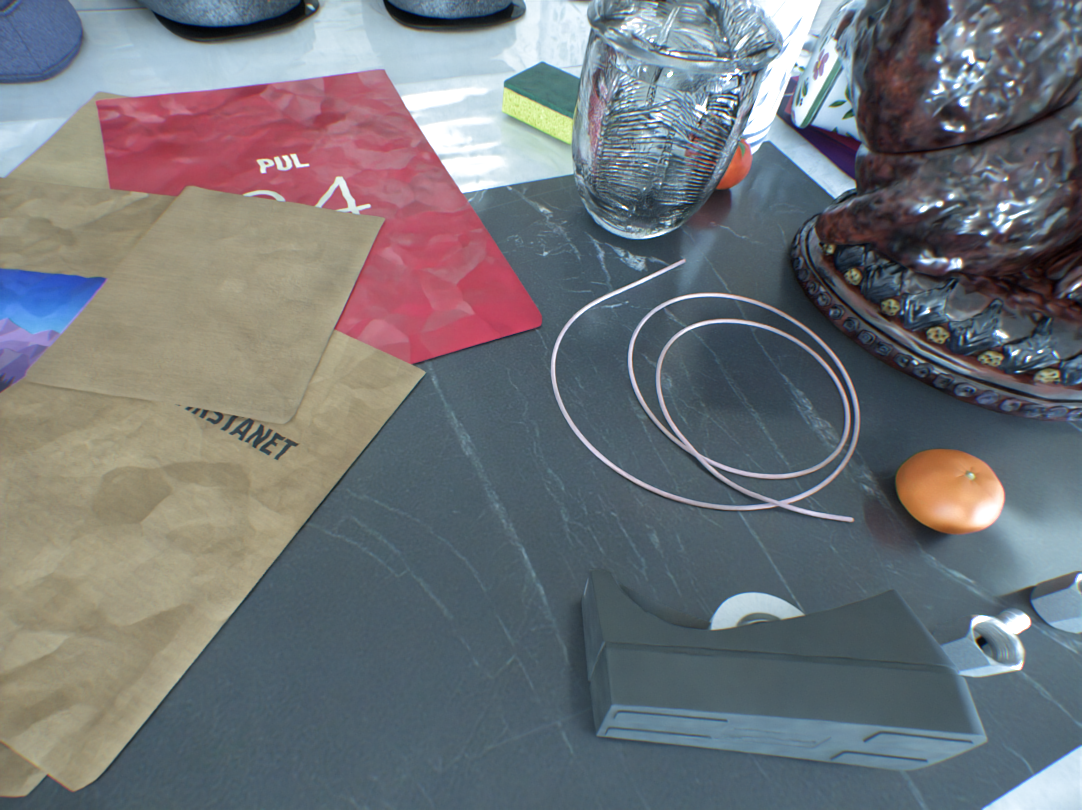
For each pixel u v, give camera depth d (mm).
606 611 249
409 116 550
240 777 241
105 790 235
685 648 235
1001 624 279
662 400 371
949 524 315
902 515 340
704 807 248
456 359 381
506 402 364
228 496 310
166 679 257
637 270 448
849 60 367
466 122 556
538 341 396
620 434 357
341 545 301
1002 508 348
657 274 444
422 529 310
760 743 243
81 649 261
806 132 597
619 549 313
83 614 269
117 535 291
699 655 232
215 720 251
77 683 254
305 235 434
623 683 226
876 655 232
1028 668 294
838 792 255
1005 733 275
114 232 420
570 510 324
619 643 237
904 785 259
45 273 392
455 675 270
